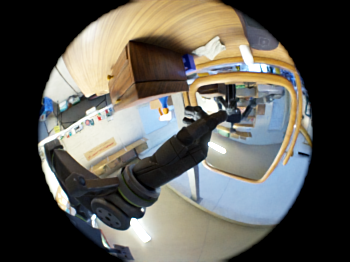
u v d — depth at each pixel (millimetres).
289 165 613
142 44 84
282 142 132
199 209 1079
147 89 115
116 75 125
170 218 999
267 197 583
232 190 1200
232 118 270
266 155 206
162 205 1282
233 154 338
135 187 70
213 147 409
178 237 611
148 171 78
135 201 64
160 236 637
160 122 3652
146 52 95
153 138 3464
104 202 54
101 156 2025
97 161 1910
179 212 1100
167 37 85
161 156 79
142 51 90
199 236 568
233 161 355
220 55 165
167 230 762
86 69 66
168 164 78
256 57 99
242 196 975
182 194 1263
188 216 993
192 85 305
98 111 1341
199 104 340
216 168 473
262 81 125
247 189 1046
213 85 255
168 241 536
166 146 80
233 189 1210
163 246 425
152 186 80
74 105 1057
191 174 773
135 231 671
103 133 2047
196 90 313
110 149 2259
